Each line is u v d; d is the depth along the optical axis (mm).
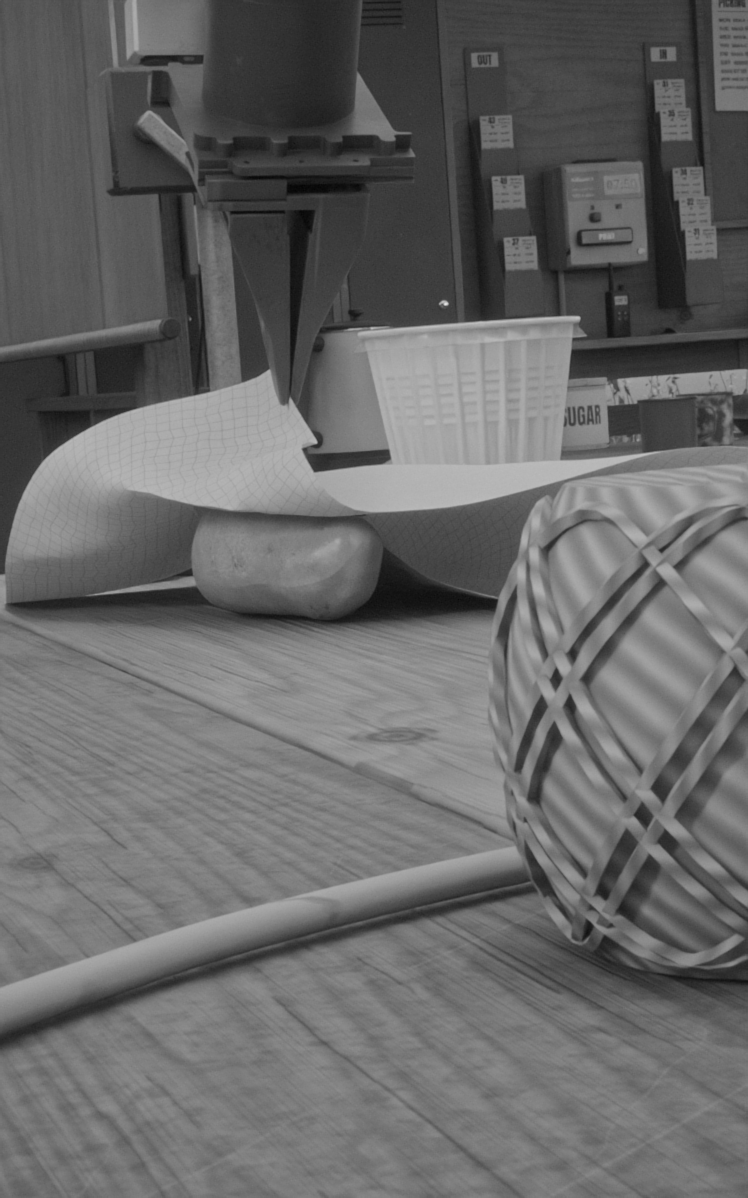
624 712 335
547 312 5907
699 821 332
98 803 531
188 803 523
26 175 3562
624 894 340
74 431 4720
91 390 5183
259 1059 323
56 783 562
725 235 6049
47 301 3511
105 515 918
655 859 337
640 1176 267
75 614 981
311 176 853
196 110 867
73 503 927
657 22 5941
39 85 3416
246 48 844
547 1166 272
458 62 5779
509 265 5696
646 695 332
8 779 573
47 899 434
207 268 2776
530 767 347
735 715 326
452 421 1077
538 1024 330
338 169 847
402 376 1083
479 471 895
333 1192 269
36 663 814
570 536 347
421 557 1012
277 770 558
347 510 832
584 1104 294
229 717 668
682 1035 320
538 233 5882
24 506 947
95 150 3112
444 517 1003
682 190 5885
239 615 928
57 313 3451
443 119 5400
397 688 685
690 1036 319
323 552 851
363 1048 325
